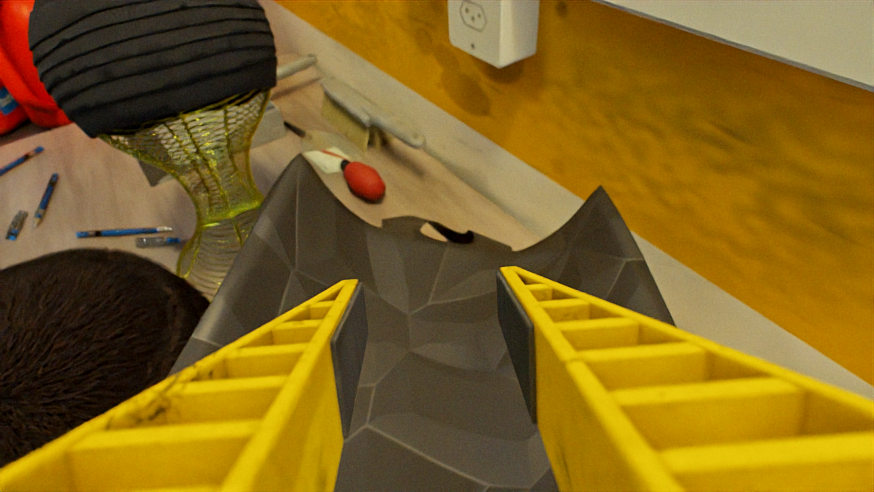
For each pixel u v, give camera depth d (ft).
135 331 1.276
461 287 1.323
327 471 0.266
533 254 1.383
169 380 0.251
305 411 0.233
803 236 1.221
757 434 0.201
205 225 2.183
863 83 0.883
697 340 0.247
